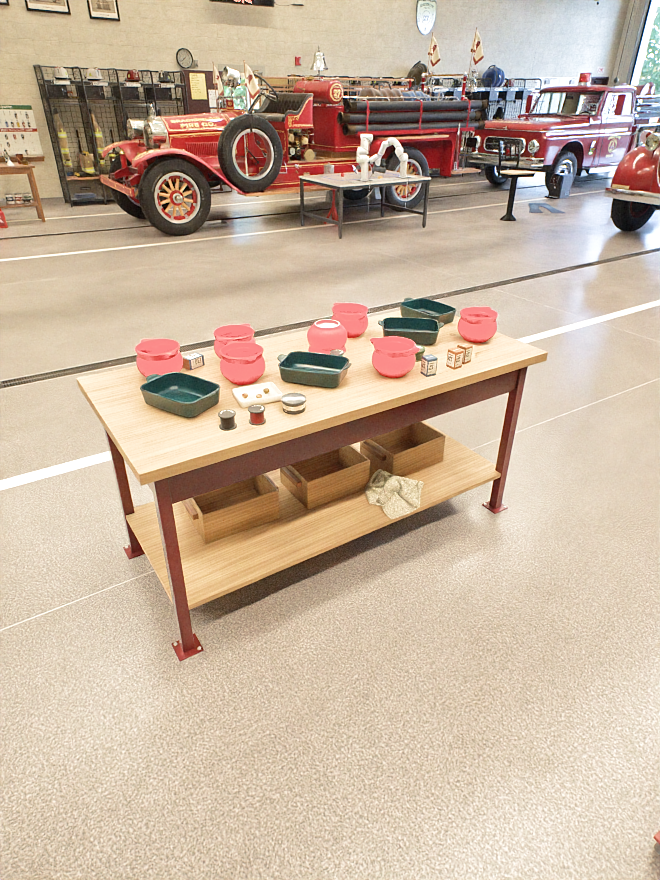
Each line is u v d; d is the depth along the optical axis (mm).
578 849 1669
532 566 2639
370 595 2476
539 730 1966
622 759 1889
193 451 1833
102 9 10102
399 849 1659
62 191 10883
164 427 1963
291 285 6503
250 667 2164
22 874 1613
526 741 1932
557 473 3291
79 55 10198
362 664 2178
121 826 1708
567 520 2928
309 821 1718
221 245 8169
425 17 13266
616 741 1940
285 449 2066
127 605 2422
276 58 11930
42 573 2583
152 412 2055
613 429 3731
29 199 9298
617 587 2535
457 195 12334
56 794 1785
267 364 2430
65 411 3886
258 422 1982
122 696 2062
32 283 6436
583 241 8489
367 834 1690
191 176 8373
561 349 4902
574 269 7146
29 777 1829
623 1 16206
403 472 2836
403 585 2528
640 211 9084
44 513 2947
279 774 1832
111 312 5638
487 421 3811
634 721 2002
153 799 1770
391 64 13318
